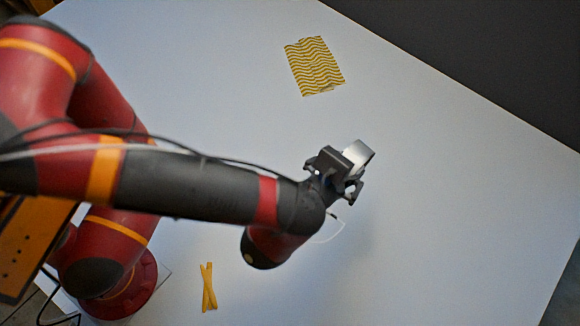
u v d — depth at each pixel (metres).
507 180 1.328
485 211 1.276
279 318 1.110
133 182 0.514
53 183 0.488
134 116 0.749
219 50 1.521
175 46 1.521
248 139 1.356
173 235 1.200
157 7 1.606
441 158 1.354
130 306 1.083
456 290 1.163
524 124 1.429
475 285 1.172
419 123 1.413
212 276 1.152
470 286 1.170
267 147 1.345
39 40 0.528
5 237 0.643
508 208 1.284
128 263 0.826
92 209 0.831
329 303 1.133
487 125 1.421
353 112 1.422
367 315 1.123
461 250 1.216
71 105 0.648
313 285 1.153
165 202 0.536
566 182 1.333
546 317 1.913
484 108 1.453
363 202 1.272
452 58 1.441
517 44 1.251
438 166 1.340
